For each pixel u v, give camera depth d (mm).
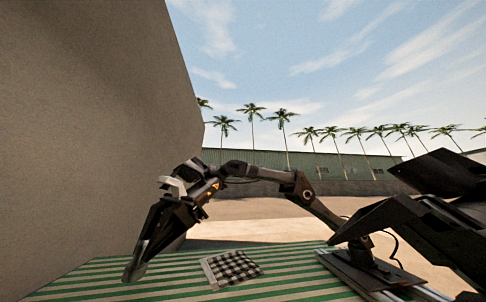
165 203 270
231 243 2270
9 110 385
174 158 1629
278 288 387
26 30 404
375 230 133
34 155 442
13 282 420
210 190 320
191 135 2289
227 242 2310
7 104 381
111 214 770
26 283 449
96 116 637
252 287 391
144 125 1002
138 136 945
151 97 1060
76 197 579
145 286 395
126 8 755
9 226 403
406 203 131
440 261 134
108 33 662
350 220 171
